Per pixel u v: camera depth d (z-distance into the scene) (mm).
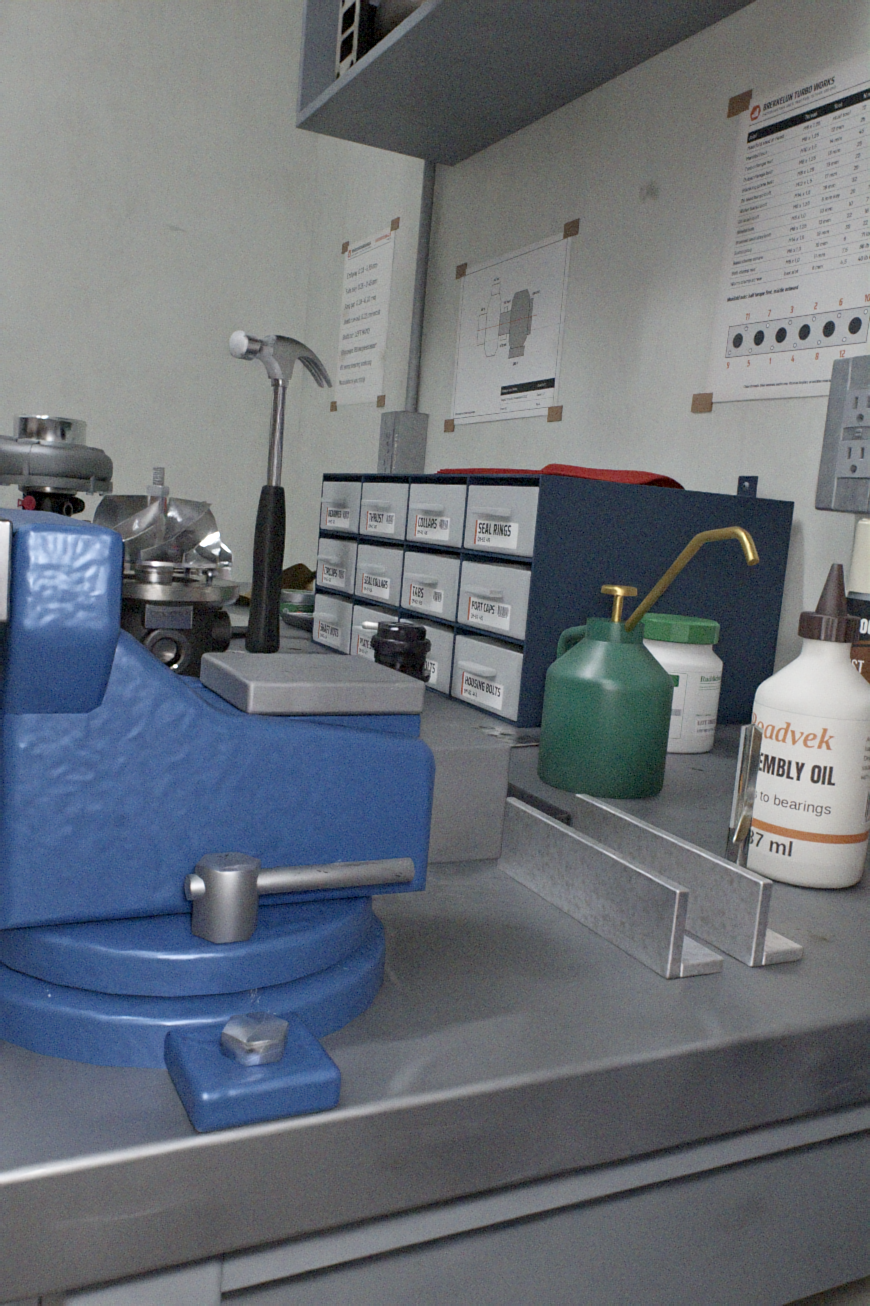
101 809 310
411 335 1616
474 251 1490
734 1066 351
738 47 1026
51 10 1826
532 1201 367
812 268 937
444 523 960
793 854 505
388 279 1747
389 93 1298
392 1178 298
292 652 1167
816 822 500
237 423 2074
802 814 502
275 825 334
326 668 374
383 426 1644
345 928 340
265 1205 281
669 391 1110
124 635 308
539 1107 317
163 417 2011
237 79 1977
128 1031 299
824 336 923
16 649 278
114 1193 262
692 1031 351
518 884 479
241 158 2001
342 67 1316
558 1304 443
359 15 1272
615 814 485
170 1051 294
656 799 654
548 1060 324
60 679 290
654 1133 339
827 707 495
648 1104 336
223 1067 282
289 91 2021
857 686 503
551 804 568
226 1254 318
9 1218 252
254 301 2052
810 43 945
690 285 1083
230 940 311
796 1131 421
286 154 2037
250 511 2112
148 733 312
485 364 1454
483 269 1464
